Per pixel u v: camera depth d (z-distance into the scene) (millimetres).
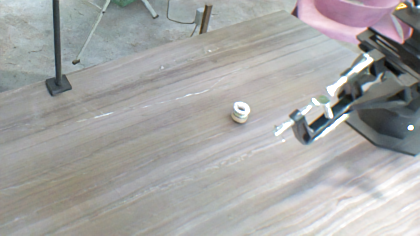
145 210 769
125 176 833
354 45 2455
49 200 781
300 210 778
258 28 1349
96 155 877
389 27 1863
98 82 1087
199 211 770
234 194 804
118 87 1072
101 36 2461
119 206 775
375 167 871
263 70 1153
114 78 1104
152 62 1171
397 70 568
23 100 1019
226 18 2692
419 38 532
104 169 847
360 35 611
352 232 743
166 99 1037
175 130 947
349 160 885
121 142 911
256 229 743
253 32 1327
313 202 794
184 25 2600
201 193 804
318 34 1328
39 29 2509
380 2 1937
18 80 2086
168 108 1009
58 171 839
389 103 546
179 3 2854
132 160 869
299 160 881
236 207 780
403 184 836
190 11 2760
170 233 731
